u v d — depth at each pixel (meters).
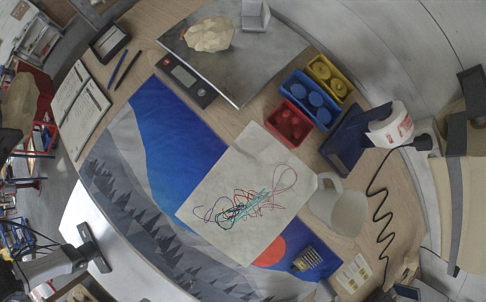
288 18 0.334
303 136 0.329
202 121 0.345
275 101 0.348
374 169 0.341
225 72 0.316
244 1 0.263
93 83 0.341
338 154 0.321
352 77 0.337
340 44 0.287
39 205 1.217
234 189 0.339
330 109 0.344
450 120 0.082
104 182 0.340
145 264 0.375
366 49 0.239
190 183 0.340
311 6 0.252
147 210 0.337
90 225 0.379
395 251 0.328
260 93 0.349
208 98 0.322
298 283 0.328
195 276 0.330
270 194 0.338
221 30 0.253
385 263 0.327
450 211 0.095
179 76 0.323
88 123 0.336
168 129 0.345
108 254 0.375
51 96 1.110
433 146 0.183
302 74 0.326
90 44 0.341
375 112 0.232
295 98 0.318
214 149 0.343
